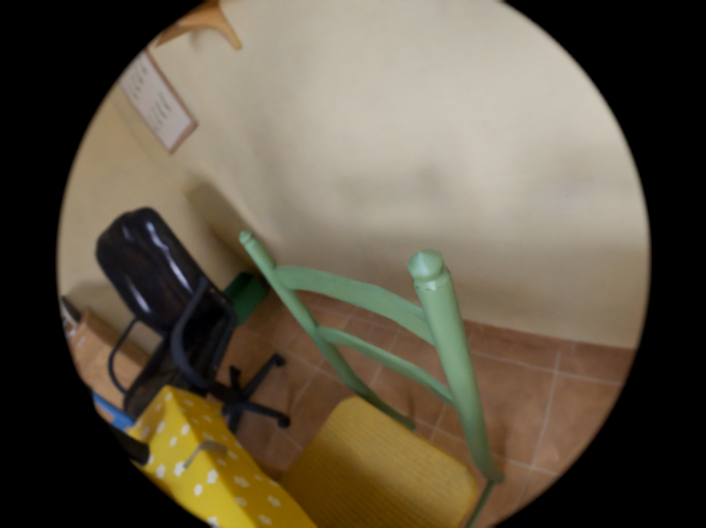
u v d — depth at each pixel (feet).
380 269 3.702
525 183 1.787
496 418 2.667
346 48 1.744
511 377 2.898
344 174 2.714
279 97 2.394
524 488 2.048
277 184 3.518
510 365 3.001
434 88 1.658
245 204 4.508
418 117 1.871
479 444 1.096
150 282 3.603
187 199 6.058
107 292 5.025
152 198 5.604
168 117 3.657
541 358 2.871
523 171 1.735
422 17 1.367
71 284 4.436
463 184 2.077
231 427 3.862
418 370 1.195
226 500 0.908
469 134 1.762
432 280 0.588
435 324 0.668
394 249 3.192
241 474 1.152
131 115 4.412
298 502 1.655
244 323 6.481
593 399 2.270
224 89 2.676
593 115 1.235
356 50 1.722
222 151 3.640
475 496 1.291
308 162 2.870
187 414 1.466
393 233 2.984
